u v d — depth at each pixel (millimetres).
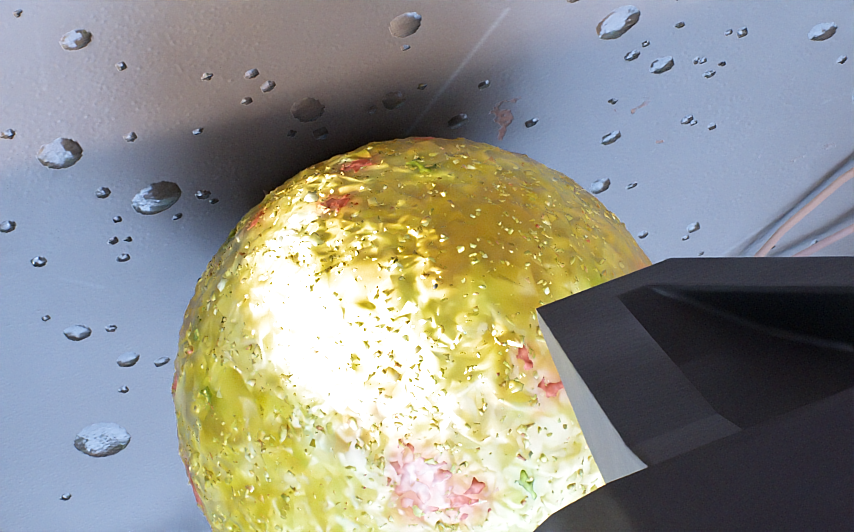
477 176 219
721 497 76
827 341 144
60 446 264
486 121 243
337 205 218
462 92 238
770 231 274
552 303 159
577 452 211
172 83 224
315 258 213
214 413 218
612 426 128
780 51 249
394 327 209
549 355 210
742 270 151
